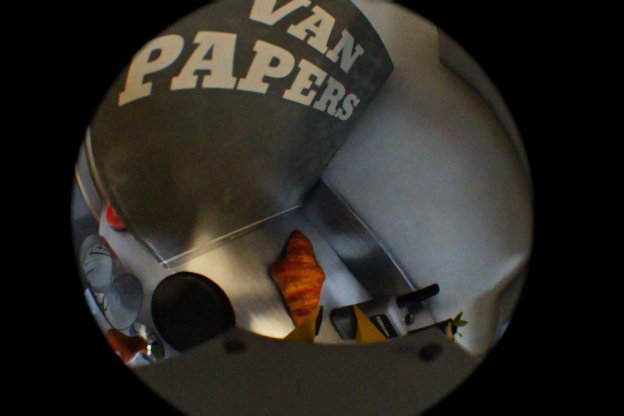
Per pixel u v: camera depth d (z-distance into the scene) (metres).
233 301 0.153
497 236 0.065
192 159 0.071
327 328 0.178
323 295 0.213
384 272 0.218
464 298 0.112
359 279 0.261
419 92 0.100
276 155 0.127
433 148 0.123
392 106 0.138
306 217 0.307
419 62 0.068
